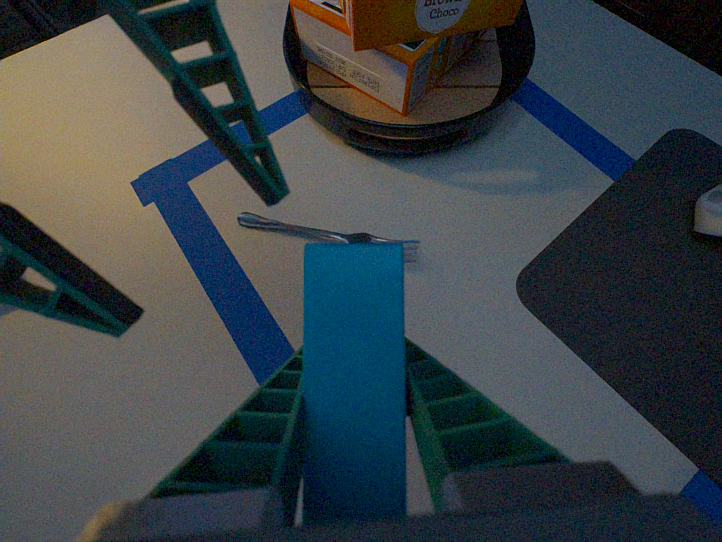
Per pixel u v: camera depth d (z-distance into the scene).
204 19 0.066
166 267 0.288
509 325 0.260
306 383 0.077
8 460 0.234
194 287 0.280
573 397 0.239
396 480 0.075
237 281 0.280
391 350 0.077
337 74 0.337
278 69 0.378
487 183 0.310
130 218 0.308
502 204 0.301
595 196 0.301
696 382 0.236
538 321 0.260
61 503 0.223
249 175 0.071
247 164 0.070
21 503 0.224
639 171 0.305
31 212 0.314
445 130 0.279
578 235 0.283
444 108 0.324
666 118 0.333
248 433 0.071
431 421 0.064
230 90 0.075
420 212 0.301
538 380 0.244
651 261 0.272
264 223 0.297
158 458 0.232
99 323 0.061
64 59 0.395
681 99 0.342
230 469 0.062
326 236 0.282
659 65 0.361
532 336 0.256
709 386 0.235
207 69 0.066
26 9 1.265
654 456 0.223
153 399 0.247
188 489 0.052
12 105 0.369
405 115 0.319
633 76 0.356
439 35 0.274
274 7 0.421
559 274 0.270
